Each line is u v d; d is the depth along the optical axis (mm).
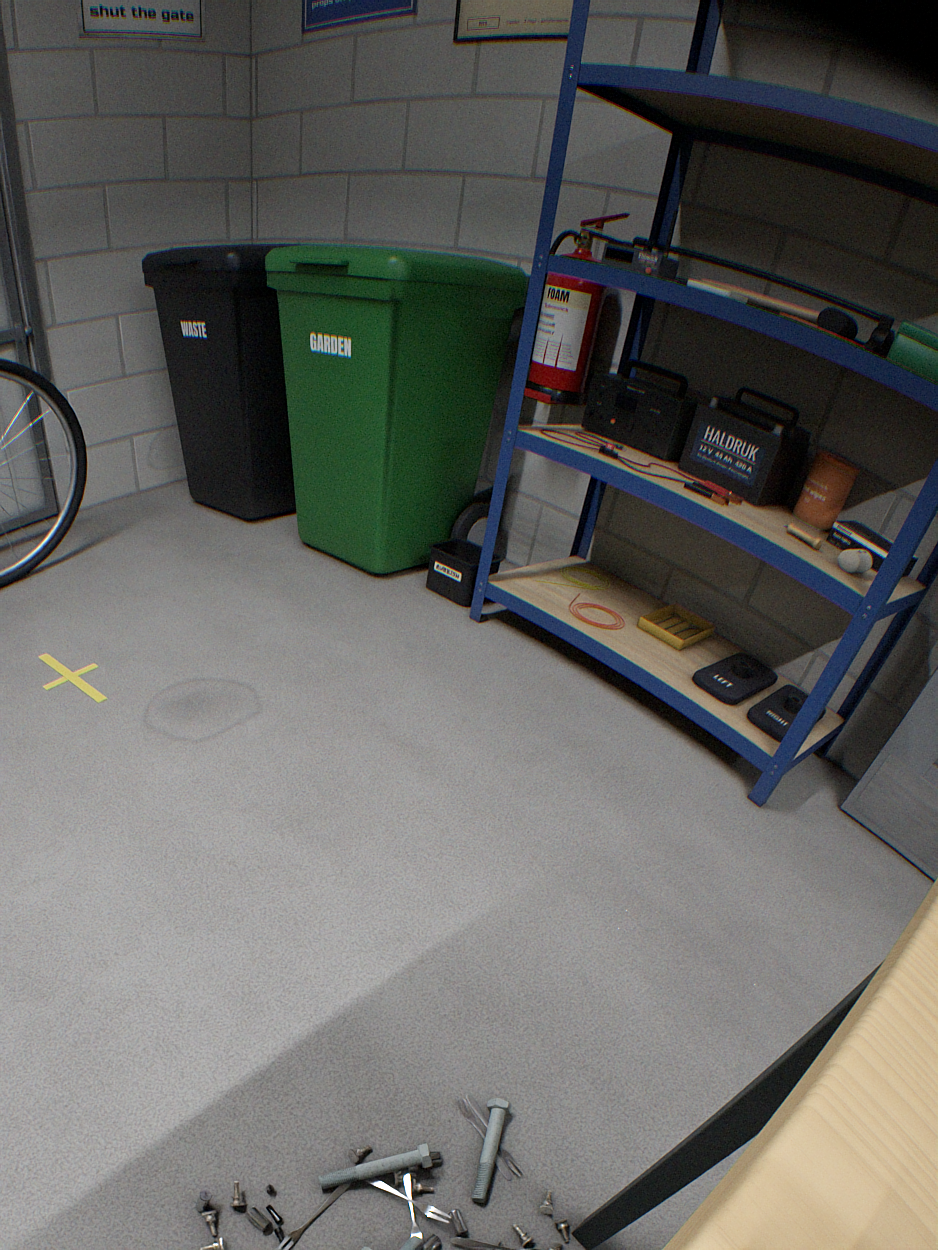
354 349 1087
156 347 1552
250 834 1197
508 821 1231
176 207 1133
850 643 916
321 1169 945
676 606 1441
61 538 1641
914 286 511
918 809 1175
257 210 1223
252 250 1022
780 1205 133
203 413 1551
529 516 1599
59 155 844
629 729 1389
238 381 1375
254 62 733
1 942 1094
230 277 1071
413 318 975
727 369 920
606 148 628
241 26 611
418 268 853
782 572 1197
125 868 1161
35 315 1251
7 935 1100
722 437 938
